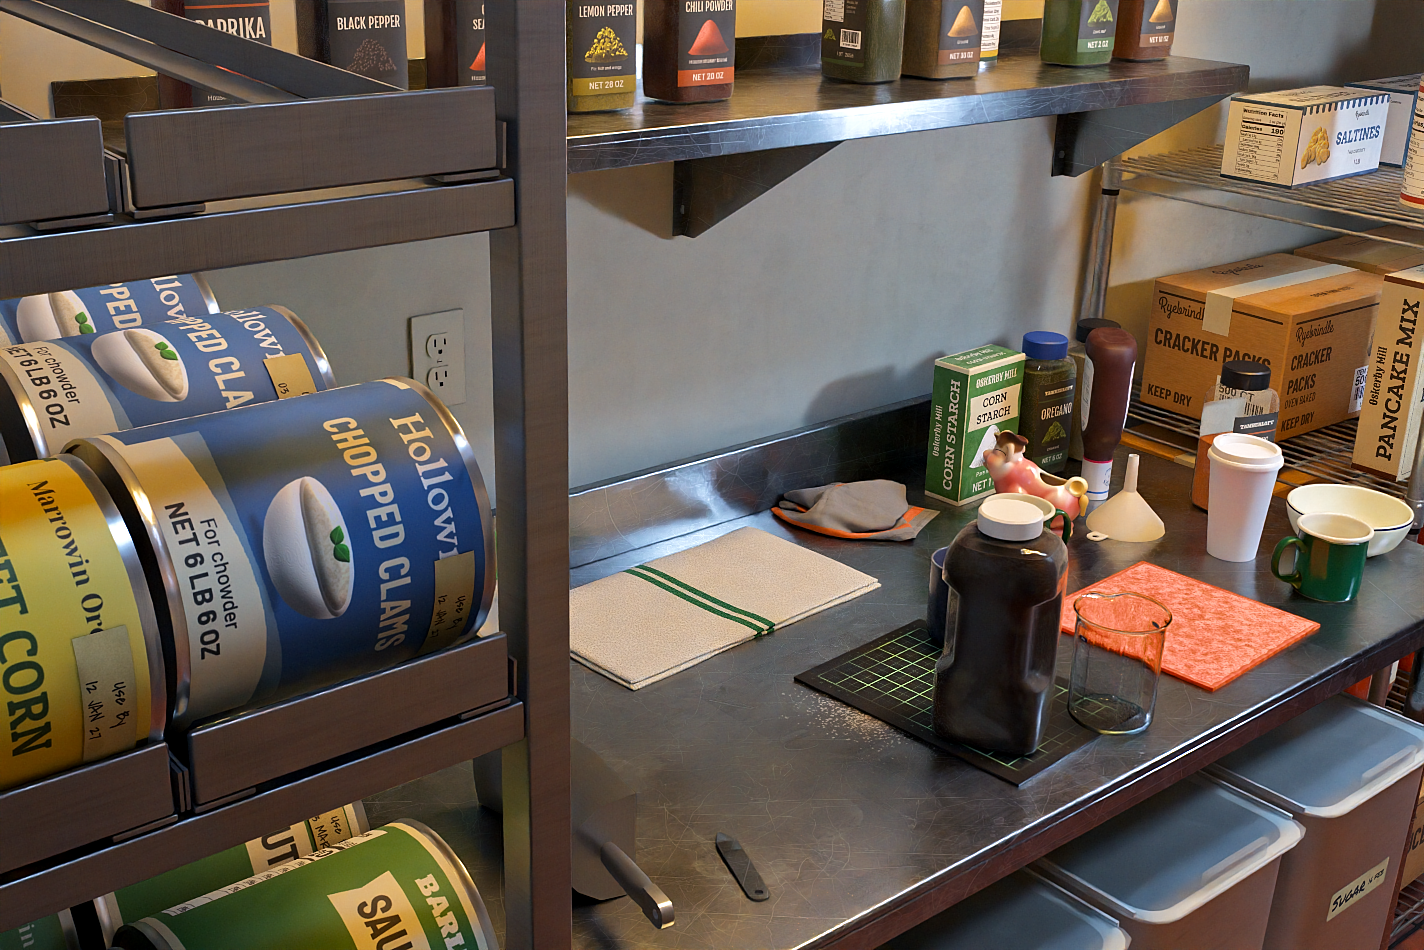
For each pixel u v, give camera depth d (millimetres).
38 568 721
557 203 823
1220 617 1968
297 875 964
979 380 2241
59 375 899
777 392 2269
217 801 799
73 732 734
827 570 2058
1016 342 2585
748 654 1855
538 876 953
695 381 2163
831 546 2150
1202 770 2084
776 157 1906
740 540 2141
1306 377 2484
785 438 2247
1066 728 1710
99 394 901
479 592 881
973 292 2480
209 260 714
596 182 1963
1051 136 2492
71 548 732
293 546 803
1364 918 2158
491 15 791
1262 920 1944
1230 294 2501
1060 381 2359
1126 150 2624
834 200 2232
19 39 1495
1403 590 2067
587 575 2044
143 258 695
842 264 2278
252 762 804
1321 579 2018
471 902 976
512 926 980
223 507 789
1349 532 2060
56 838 748
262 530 795
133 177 683
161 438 810
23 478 756
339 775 841
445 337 1880
